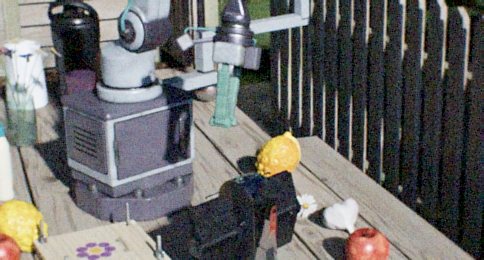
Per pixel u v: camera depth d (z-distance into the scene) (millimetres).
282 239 1527
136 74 1691
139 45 1642
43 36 5563
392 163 2938
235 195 1419
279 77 3920
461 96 2496
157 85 1718
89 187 1744
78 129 1727
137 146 1697
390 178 2965
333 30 3265
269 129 4478
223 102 1465
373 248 1478
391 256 1551
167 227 1686
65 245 1529
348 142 3275
